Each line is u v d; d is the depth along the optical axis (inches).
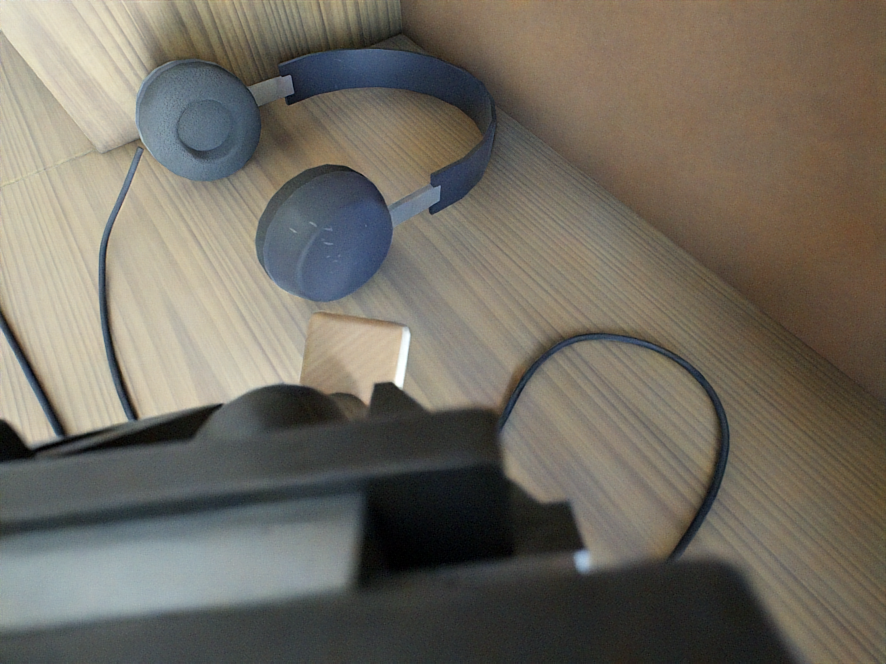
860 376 8.41
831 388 8.49
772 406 8.33
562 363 8.86
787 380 8.58
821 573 6.98
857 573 6.97
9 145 12.52
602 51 9.26
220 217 10.99
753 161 7.96
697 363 8.80
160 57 11.52
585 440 8.09
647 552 7.17
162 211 11.13
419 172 11.64
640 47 8.56
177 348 9.20
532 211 10.89
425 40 14.14
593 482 7.72
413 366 8.89
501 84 12.31
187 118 10.35
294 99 12.36
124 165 12.01
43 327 9.51
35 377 8.87
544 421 8.28
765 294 9.12
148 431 2.97
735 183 8.43
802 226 7.86
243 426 2.91
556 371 8.77
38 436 8.33
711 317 9.31
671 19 7.84
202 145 10.96
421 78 12.90
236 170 11.65
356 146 12.20
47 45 10.13
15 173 11.94
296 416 2.98
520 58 11.23
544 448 8.03
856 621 6.67
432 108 12.96
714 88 7.86
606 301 9.56
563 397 8.50
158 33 11.15
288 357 9.04
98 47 10.67
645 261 10.06
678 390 8.53
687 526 7.35
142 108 9.54
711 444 8.01
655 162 9.62
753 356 8.85
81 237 10.76
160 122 9.69
